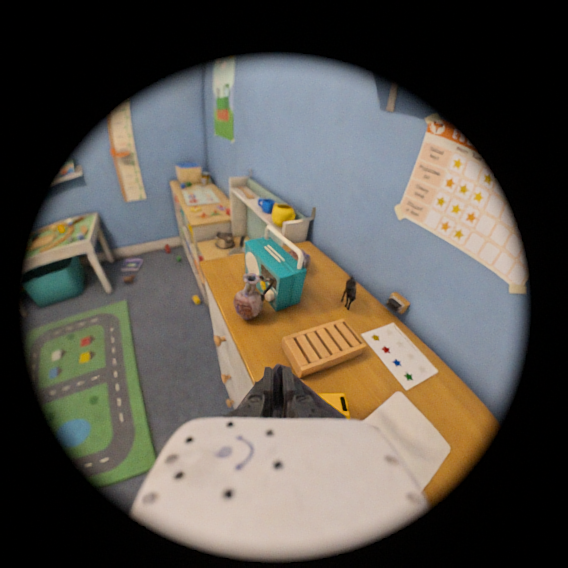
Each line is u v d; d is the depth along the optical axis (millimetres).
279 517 53
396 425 355
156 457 903
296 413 124
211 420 102
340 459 76
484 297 367
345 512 54
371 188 526
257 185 1026
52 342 1246
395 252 521
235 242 1263
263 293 461
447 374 436
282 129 766
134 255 2001
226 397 1145
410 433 346
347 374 424
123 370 1184
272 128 820
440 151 355
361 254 620
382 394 398
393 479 67
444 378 428
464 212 358
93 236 1403
